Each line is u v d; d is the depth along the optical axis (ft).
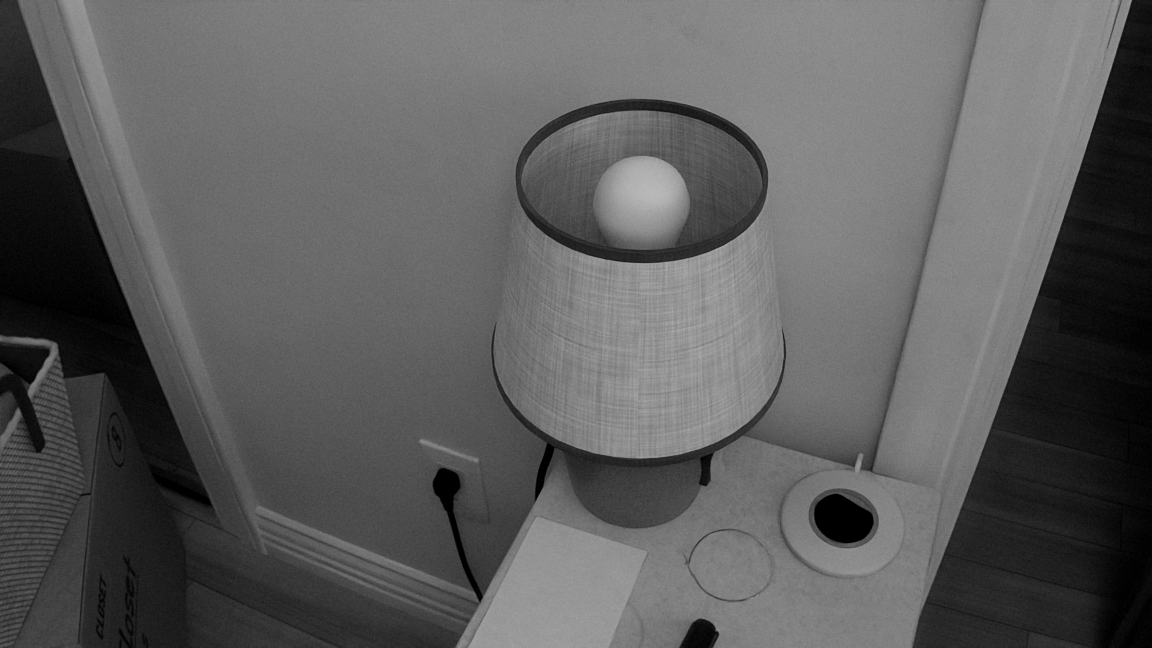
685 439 2.025
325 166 2.822
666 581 2.337
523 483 3.375
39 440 2.862
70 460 3.148
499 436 3.265
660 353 1.914
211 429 3.852
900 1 1.974
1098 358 5.473
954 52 1.994
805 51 2.108
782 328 2.324
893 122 2.130
